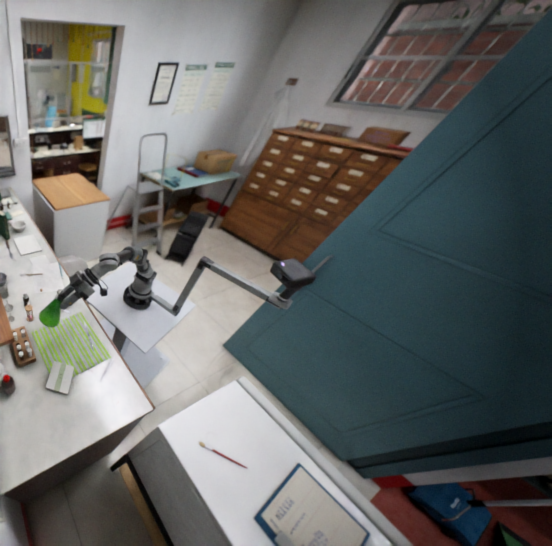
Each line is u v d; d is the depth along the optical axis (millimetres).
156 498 916
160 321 1305
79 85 6273
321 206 2319
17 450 755
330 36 2215
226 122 2944
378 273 1078
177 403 1636
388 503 1273
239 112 2926
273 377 1641
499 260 817
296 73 2484
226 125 2976
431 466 1101
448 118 835
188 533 757
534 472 894
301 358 1452
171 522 849
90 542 1159
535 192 738
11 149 2159
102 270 756
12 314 1159
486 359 887
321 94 2361
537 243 755
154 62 2148
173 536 864
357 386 1245
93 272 764
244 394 835
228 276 939
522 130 733
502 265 815
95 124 3683
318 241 2390
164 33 2030
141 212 2520
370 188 2011
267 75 2703
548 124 699
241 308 2276
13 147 2125
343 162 2114
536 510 1259
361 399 1244
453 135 835
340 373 1297
